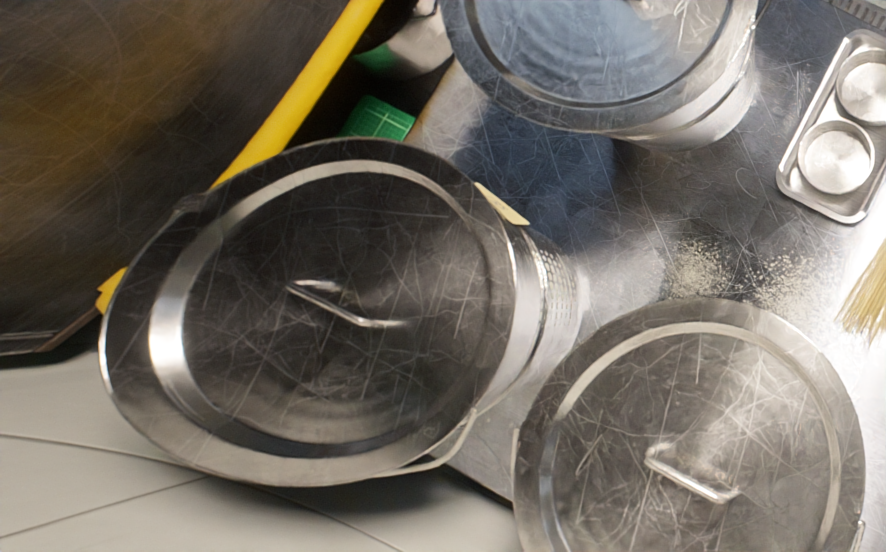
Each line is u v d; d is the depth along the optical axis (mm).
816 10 926
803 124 883
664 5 666
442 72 1322
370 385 618
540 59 658
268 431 613
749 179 896
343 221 637
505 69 654
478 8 664
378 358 621
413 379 620
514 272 624
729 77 718
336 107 1311
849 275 881
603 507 607
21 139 732
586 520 606
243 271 630
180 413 607
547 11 664
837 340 870
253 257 632
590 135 901
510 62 658
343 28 820
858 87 907
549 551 595
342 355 621
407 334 624
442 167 636
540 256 741
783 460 614
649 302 874
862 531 599
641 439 615
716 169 897
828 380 615
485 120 902
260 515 731
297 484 600
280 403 616
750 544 605
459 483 951
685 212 889
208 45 780
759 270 881
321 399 617
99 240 806
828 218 890
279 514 740
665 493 609
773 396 621
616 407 618
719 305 623
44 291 806
